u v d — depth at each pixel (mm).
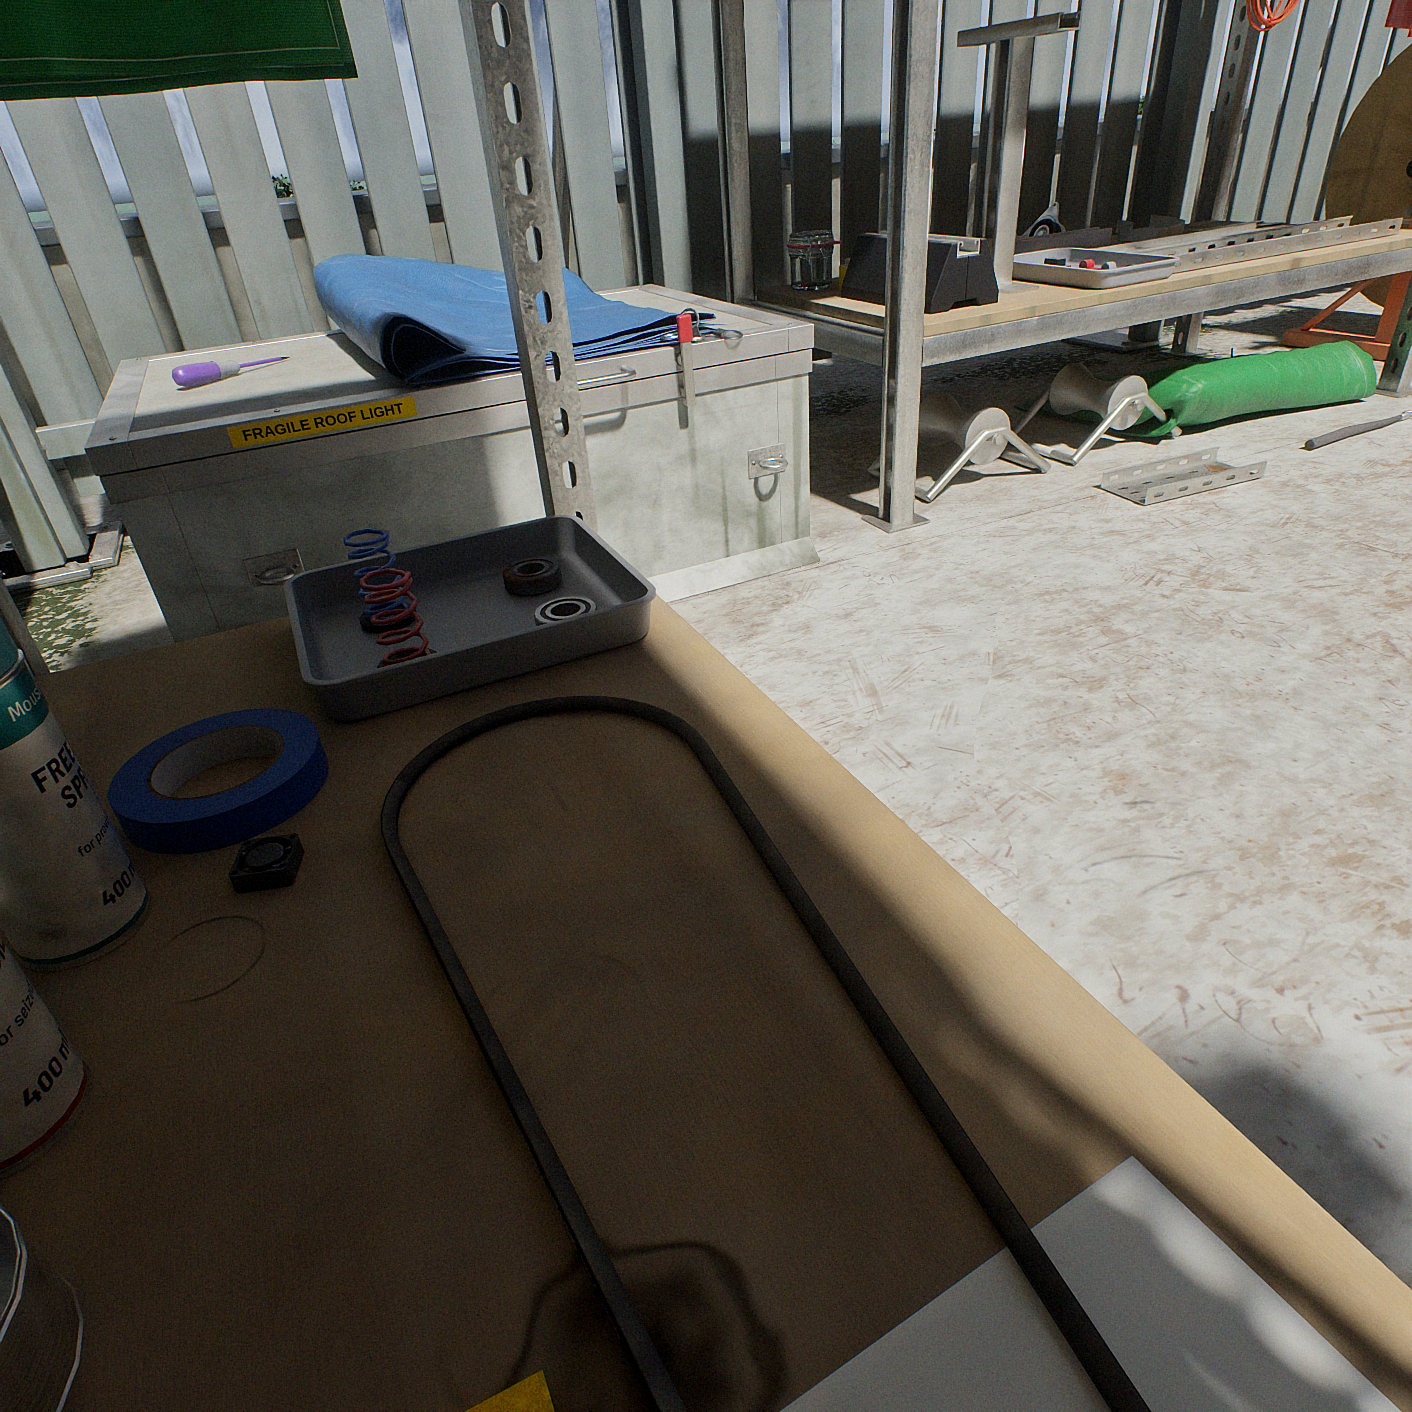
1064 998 414
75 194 1417
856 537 1456
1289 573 1240
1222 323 2570
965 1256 324
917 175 1226
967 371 2316
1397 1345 292
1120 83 2101
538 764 600
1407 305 1823
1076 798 875
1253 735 939
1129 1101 370
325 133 1516
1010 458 1699
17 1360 286
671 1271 327
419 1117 387
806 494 1357
